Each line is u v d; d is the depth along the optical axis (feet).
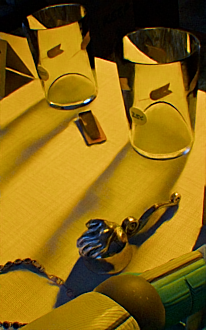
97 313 0.305
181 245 1.004
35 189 1.224
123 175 1.220
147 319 0.323
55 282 0.971
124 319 0.308
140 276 0.360
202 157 1.230
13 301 0.946
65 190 1.206
